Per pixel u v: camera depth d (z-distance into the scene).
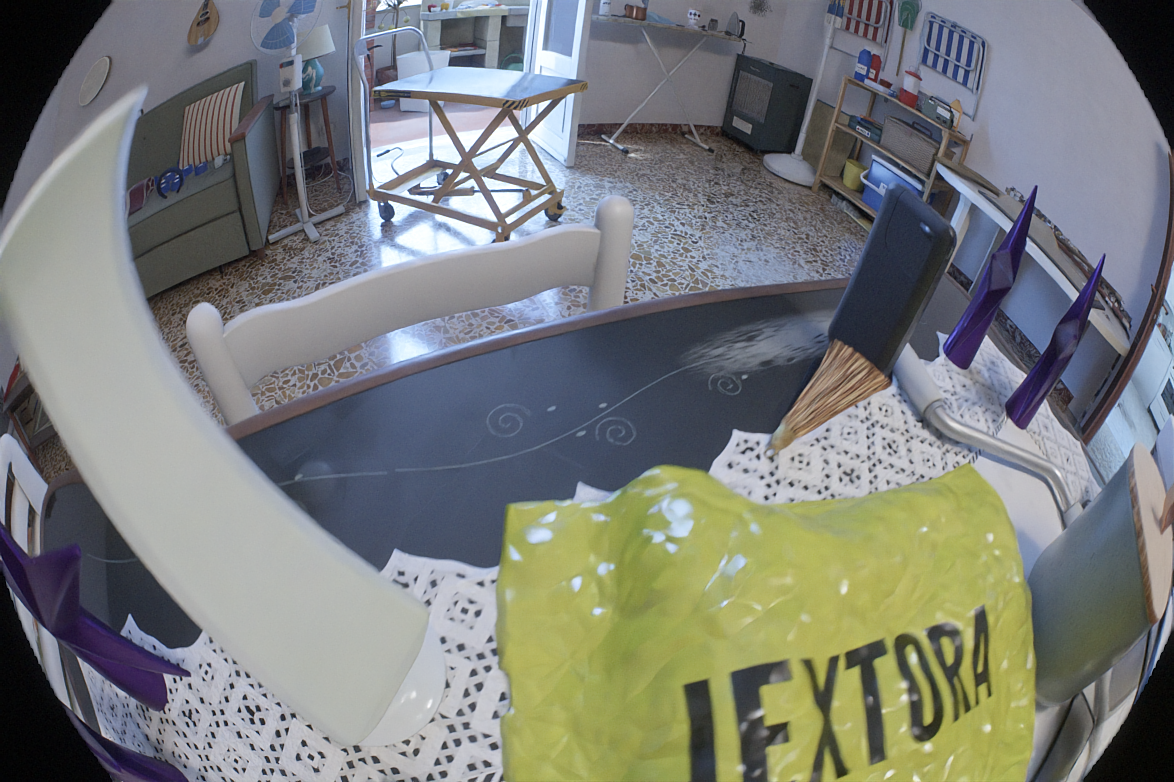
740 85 3.004
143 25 0.687
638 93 2.879
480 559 0.218
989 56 1.423
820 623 0.155
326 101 1.814
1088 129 0.963
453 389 0.287
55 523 0.136
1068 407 1.733
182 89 1.342
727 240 2.122
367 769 0.135
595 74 2.656
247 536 0.076
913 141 2.048
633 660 0.166
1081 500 0.269
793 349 0.349
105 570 0.145
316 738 0.138
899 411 0.317
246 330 0.312
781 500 0.257
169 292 1.528
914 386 0.314
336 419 0.261
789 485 0.266
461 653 0.184
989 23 1.242
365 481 0.237
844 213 2.673
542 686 0.174
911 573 0.181
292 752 0.129
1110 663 0.077
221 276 1.622
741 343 0.345
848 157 2.790
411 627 0.136
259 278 1.624
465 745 0.155
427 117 3.110
